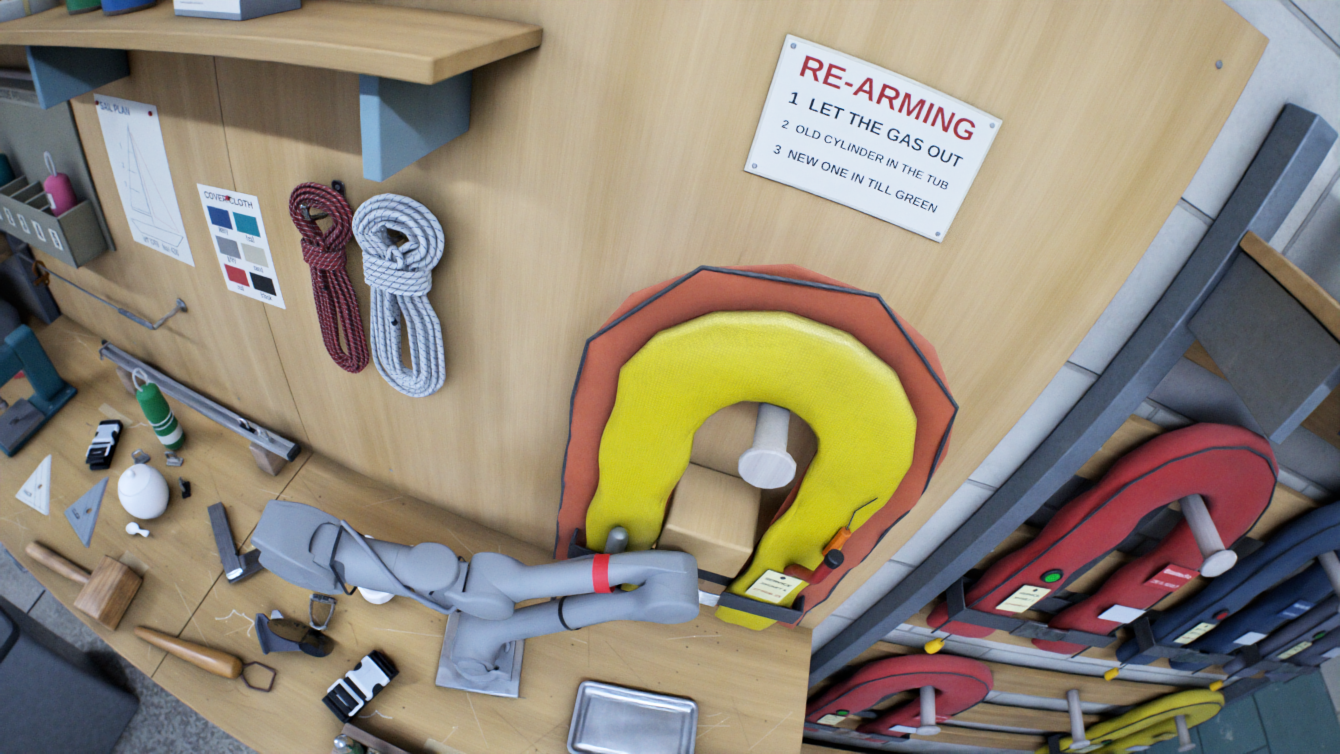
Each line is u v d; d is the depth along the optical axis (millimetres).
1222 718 1006
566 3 417
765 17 396
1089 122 374
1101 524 578
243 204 635
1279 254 311
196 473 891
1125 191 399
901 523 748
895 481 540
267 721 636
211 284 764
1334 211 336
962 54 374
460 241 604
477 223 584
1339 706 674
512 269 614
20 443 746
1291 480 551
